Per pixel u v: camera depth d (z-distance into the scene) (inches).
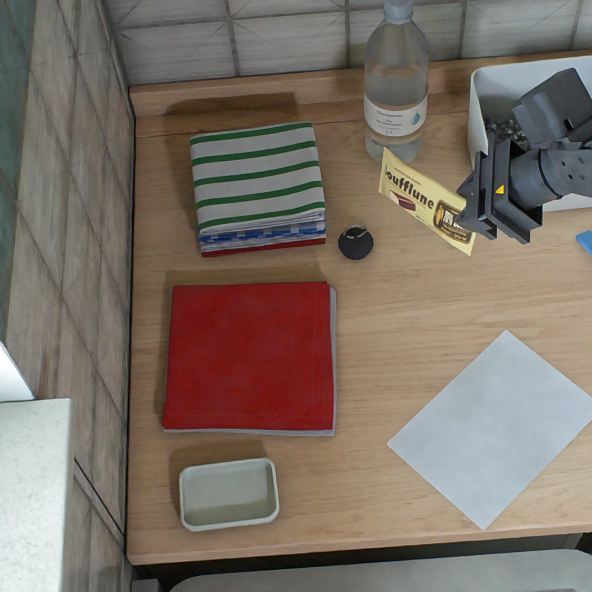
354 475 48.65
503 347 51.45
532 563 47.80
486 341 51.69
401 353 51.61
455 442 49.16
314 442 49.55
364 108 54.88
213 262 54.76
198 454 49.56
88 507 41.46
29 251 35.80
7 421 34.87
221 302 52.85
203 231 52.98
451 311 52.61
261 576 48.15
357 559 52.96
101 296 47.12
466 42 57.10
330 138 58.34
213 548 47.31
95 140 48.46
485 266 53.79
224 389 50.51
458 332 52.01
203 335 52.02
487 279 53.41
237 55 57.01
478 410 49.89
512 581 47.44
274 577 48.10
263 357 51.25
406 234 54.99
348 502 48.03
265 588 47.87
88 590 40.51
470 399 50.18
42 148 38.70
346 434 49.67
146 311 53.52
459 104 59.05
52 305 38.34
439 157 57.32
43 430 34.64
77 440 40.53
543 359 51.02
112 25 54.65
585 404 49.76
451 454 48.88
